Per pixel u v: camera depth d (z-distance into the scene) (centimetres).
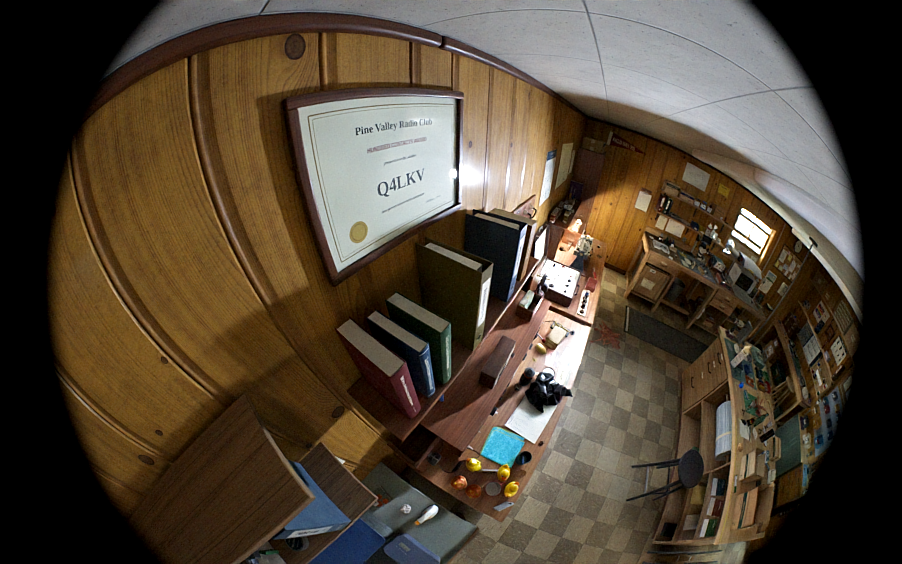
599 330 252.1
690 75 16.1
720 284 185.2
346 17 16.7
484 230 72.6
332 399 53.3
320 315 42.6
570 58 36.9
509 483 87.2
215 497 12.0
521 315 135.1
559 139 146.7
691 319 236.8
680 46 10.1
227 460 18.1
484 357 116.1
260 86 16.3
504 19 22.6
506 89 63.9
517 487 81.6
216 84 10.9
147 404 10.4
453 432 86.8
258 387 32.7
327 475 43.3
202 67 7.6
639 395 183.9
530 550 90.6
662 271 245.9
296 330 38.6
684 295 278.9
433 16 22.4
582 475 135.0
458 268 53.0
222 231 21.4
